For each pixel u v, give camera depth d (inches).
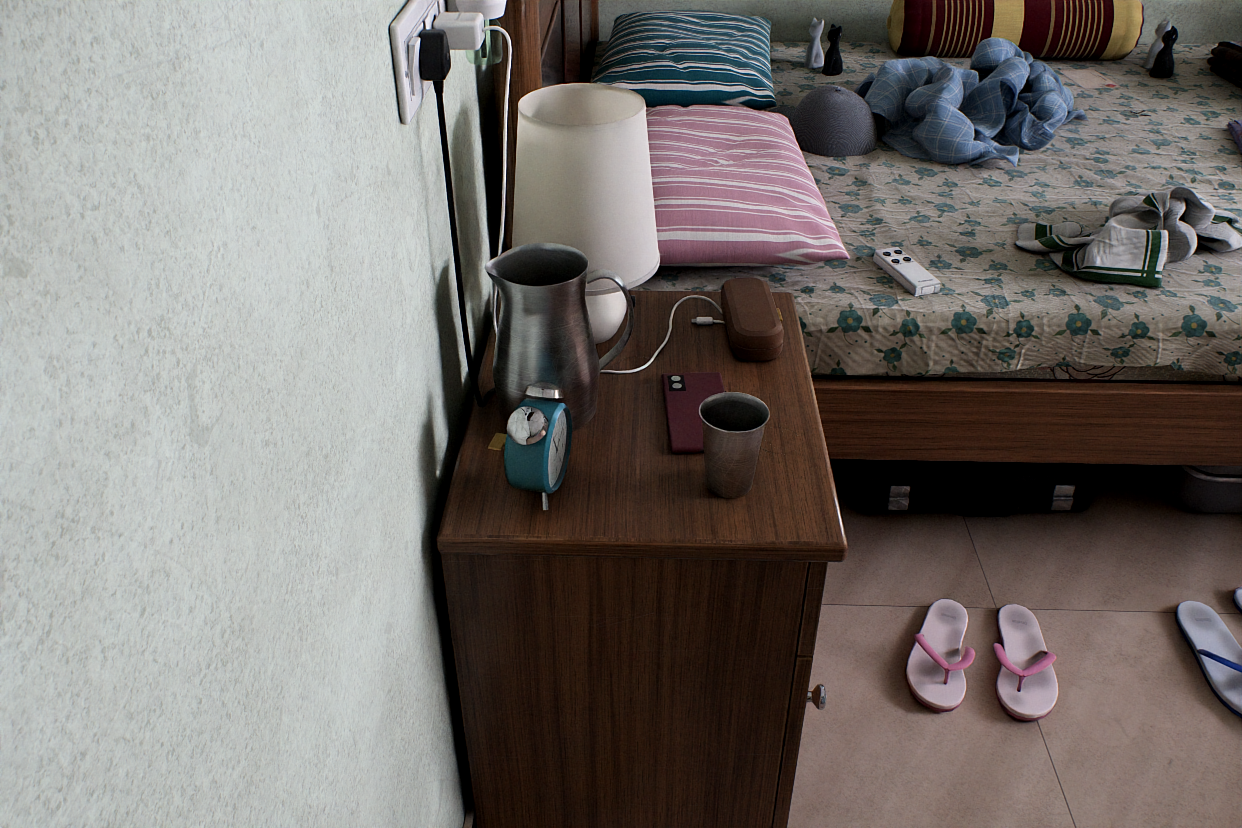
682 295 57.44
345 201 30.61
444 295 45.68
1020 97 85.21
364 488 33.21
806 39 111.87
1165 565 72.66
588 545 41.29
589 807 52.16
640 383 50.32
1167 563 72.82
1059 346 62.32
